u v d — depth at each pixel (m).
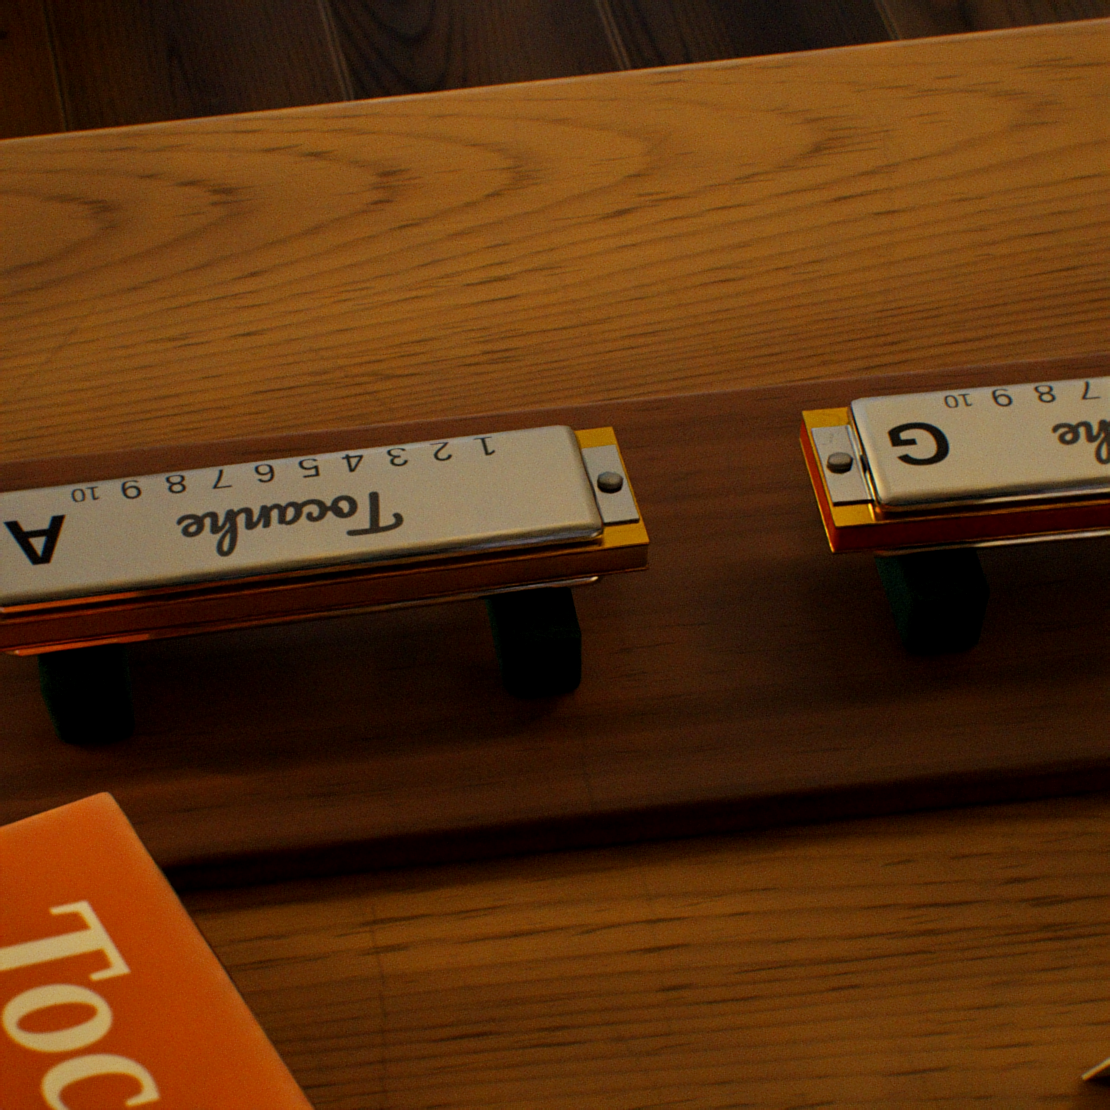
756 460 0.515
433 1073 0.450
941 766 0.473
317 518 0.457
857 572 0.498
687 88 0.593
